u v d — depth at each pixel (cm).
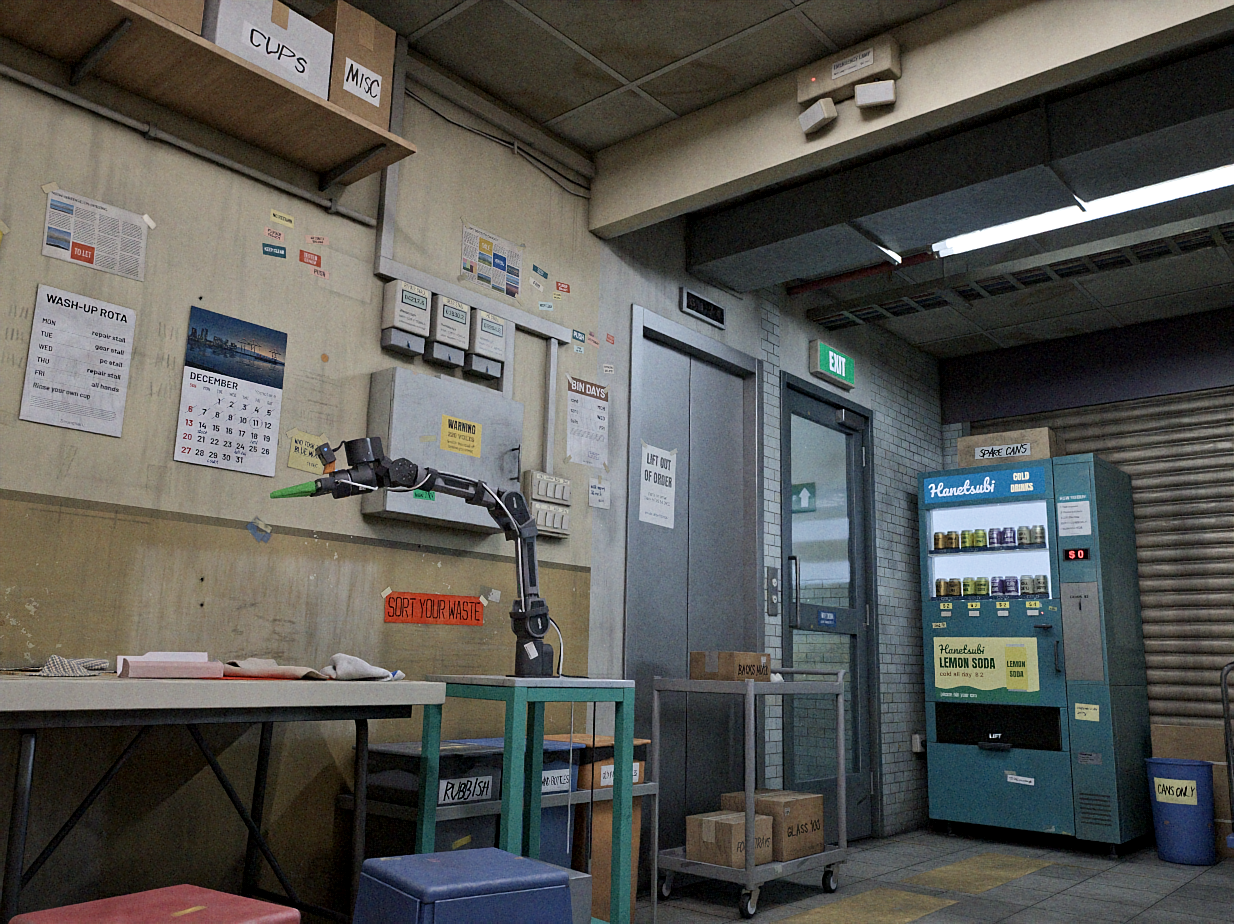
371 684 196.4
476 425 291.7
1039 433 502.9
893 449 532.5
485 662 299.7
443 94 310.3
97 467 220.6
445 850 241.7
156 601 227.2
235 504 244.3
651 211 341.8
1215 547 486.3
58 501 213.7
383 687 198.4
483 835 251.1
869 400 517.0
